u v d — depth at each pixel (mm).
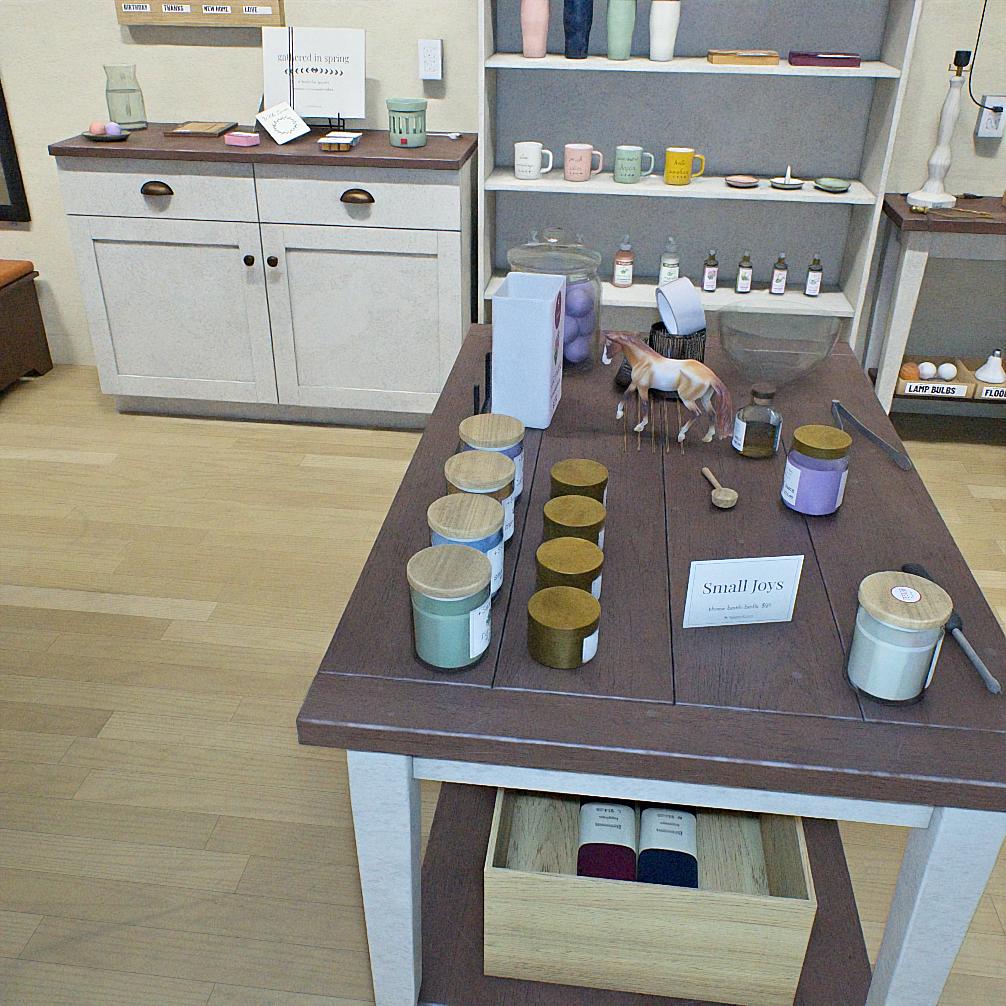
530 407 1562
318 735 984
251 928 1643
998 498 2975
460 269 2996
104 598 2465
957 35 2939
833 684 1034
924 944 1081
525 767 1051
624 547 1266
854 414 1639
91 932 1633
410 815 1083
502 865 1393
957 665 1064
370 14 3101
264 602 2458
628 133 3168
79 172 2991
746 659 1068
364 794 1068
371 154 2872
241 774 1948
